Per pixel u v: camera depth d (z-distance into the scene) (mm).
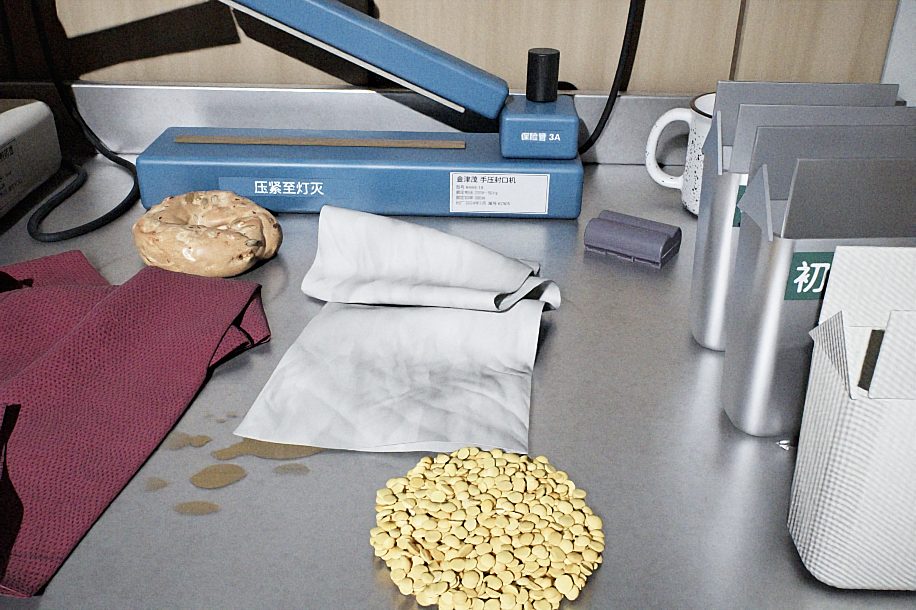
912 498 310
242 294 515
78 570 341
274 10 611
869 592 337
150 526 363
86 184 703
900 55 732
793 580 342
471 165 635
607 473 397
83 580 336
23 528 356
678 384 462
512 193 641
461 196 643
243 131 692
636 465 402
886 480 307
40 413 421
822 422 320
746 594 335
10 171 634
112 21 734
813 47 733
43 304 492
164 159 637
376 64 627
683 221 655
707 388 459
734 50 737
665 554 353
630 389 457
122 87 741
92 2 728
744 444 417
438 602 323
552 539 341
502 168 634
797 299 379
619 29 729
